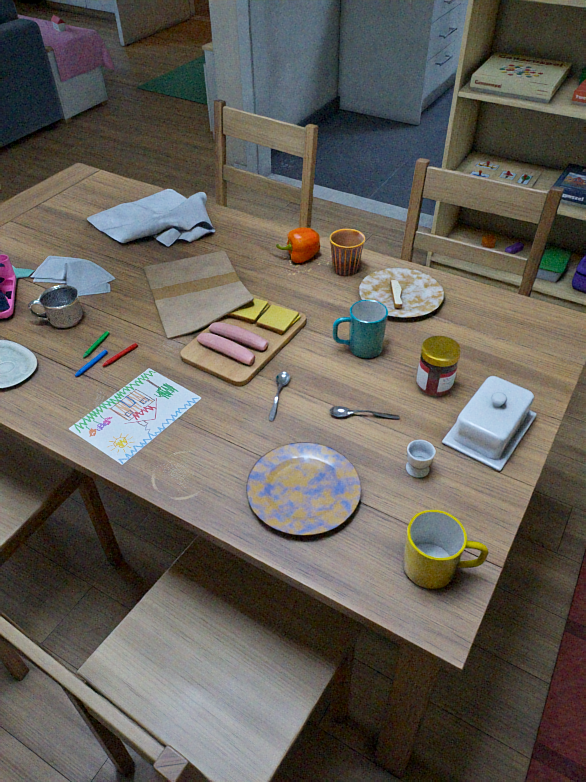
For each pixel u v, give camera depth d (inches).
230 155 138.49
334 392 50.12
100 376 51.72
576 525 75.73
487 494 43.01
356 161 145.21
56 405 49.43
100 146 152.13
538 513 76.97
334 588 38.23
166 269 62.30
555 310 57.27
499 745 59.04
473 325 55.89
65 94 158.05
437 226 107.85
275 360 52.89
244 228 67.97
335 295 59.26
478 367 52.01
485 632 66.58
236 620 48.82
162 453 45.86
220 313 55.73
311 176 77.49
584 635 65.97
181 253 64.62
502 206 65.96
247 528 41.29
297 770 57.72
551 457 83.11
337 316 57.01
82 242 66.27
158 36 212.06
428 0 140.52
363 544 40.35
